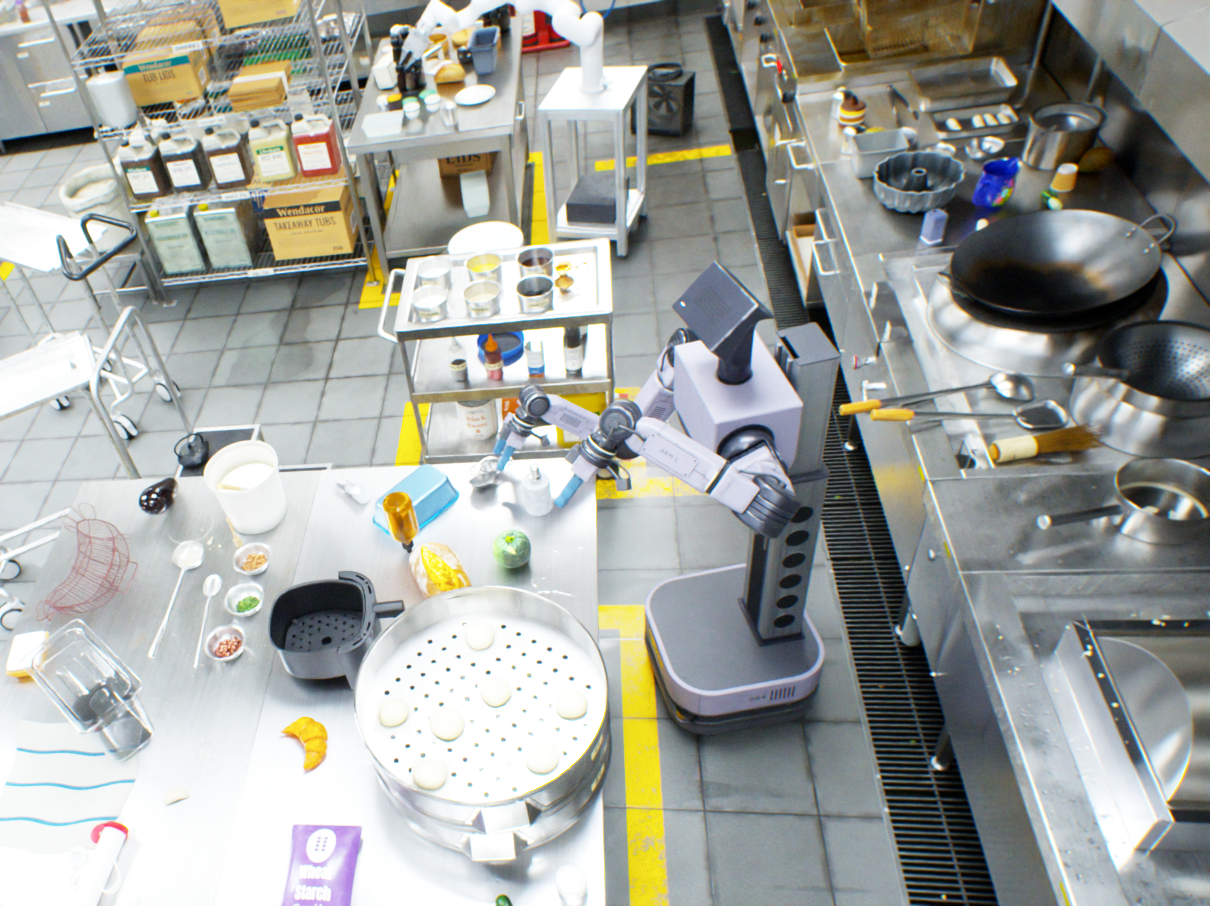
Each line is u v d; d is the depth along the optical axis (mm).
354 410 4356
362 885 2005
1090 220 2724
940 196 3079
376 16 6839
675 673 2801
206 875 2095
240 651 2466
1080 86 3335
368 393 4419
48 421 4813
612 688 3106
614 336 4321
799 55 3916
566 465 2710
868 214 3206
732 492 1780
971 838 2581
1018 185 3140
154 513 2840
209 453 3575
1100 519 2225
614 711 3048
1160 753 1790
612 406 1834
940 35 3673
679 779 2851
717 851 2685
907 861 2563
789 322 4139
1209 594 2113
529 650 2136
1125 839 1817
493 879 1955
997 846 2096
